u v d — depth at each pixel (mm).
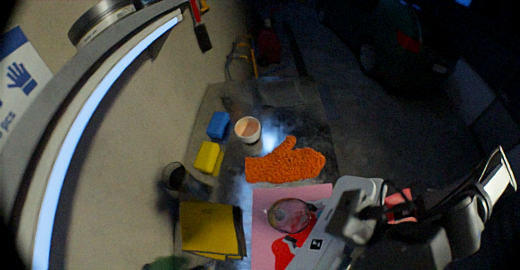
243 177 486
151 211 306
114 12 83
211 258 298
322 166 468
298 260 150
